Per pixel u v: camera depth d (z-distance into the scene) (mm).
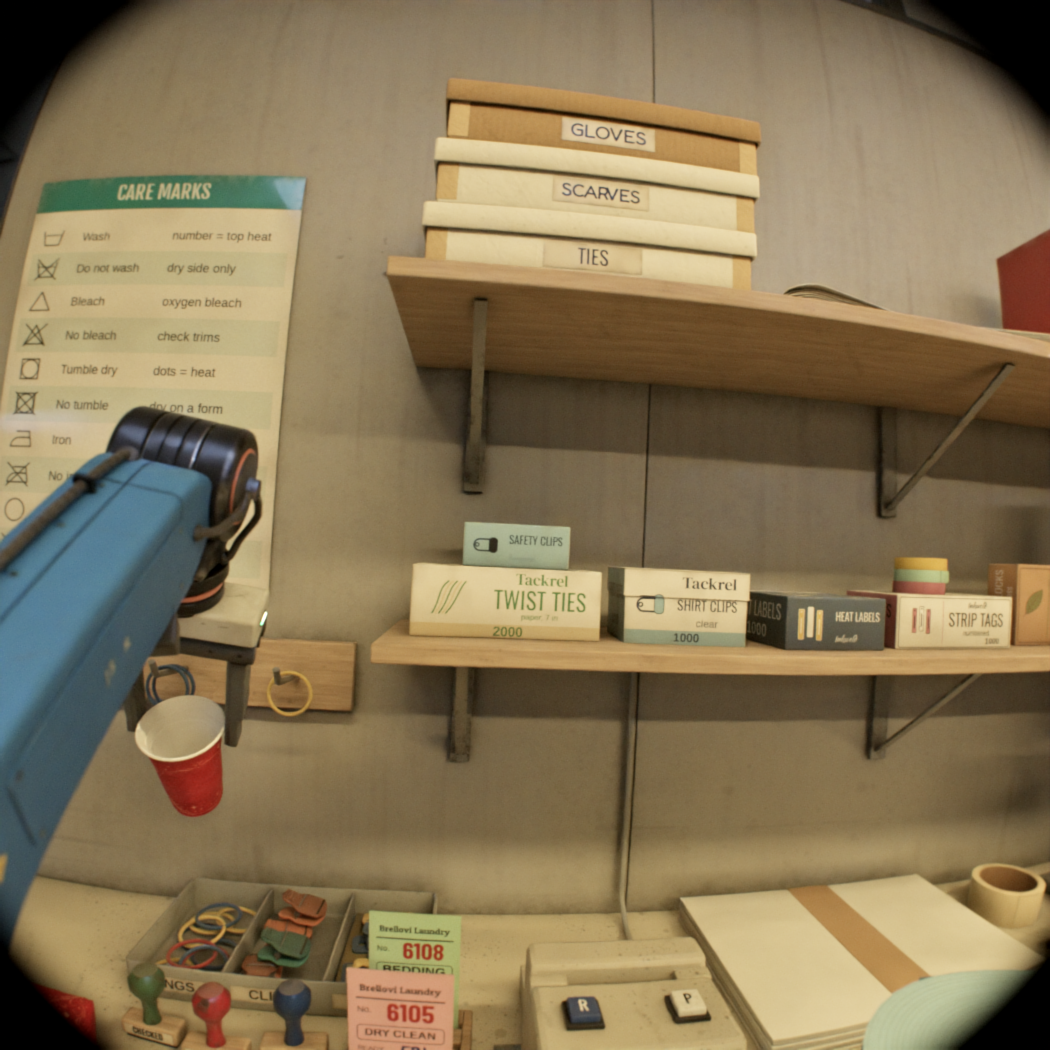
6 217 674
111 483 306
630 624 583
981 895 656
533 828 710
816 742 747
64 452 670
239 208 700
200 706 549
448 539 714
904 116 800
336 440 706
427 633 560
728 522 747
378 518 707
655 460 741
